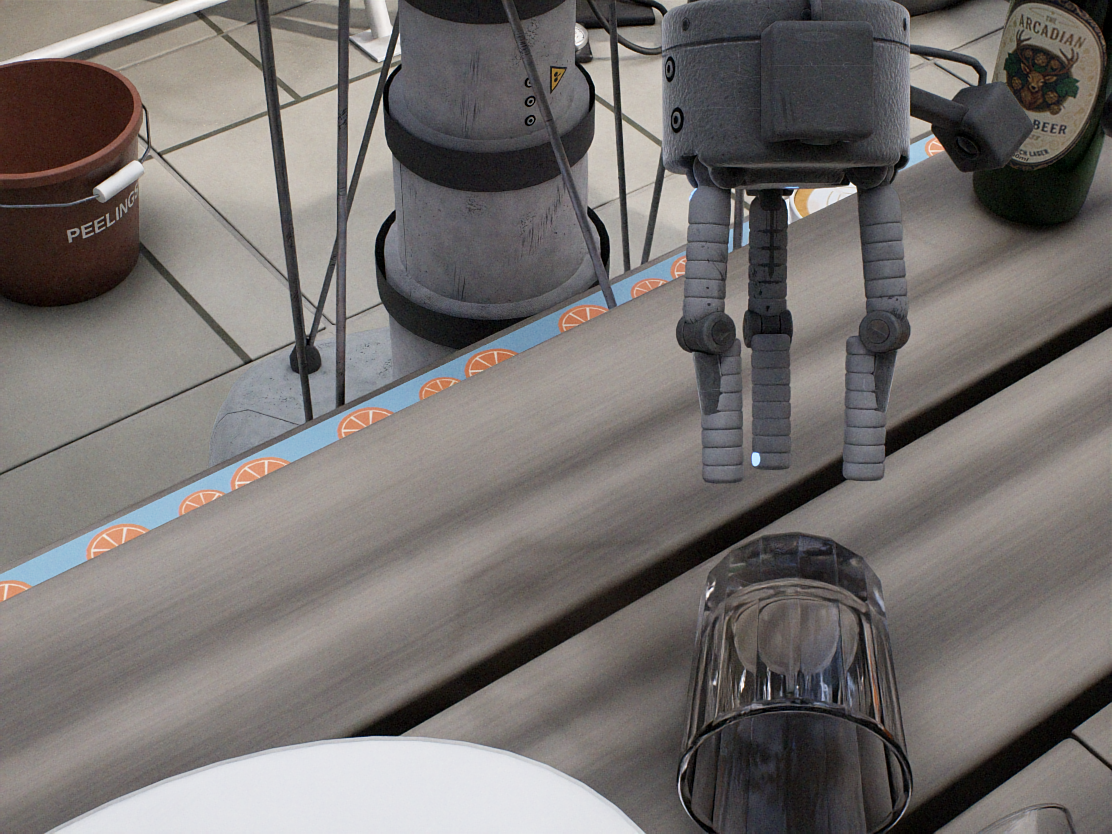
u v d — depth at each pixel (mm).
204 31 2404
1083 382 795
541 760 645
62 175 1843
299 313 1266
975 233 873
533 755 647
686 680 672
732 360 603
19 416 1852
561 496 742
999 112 655
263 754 614
